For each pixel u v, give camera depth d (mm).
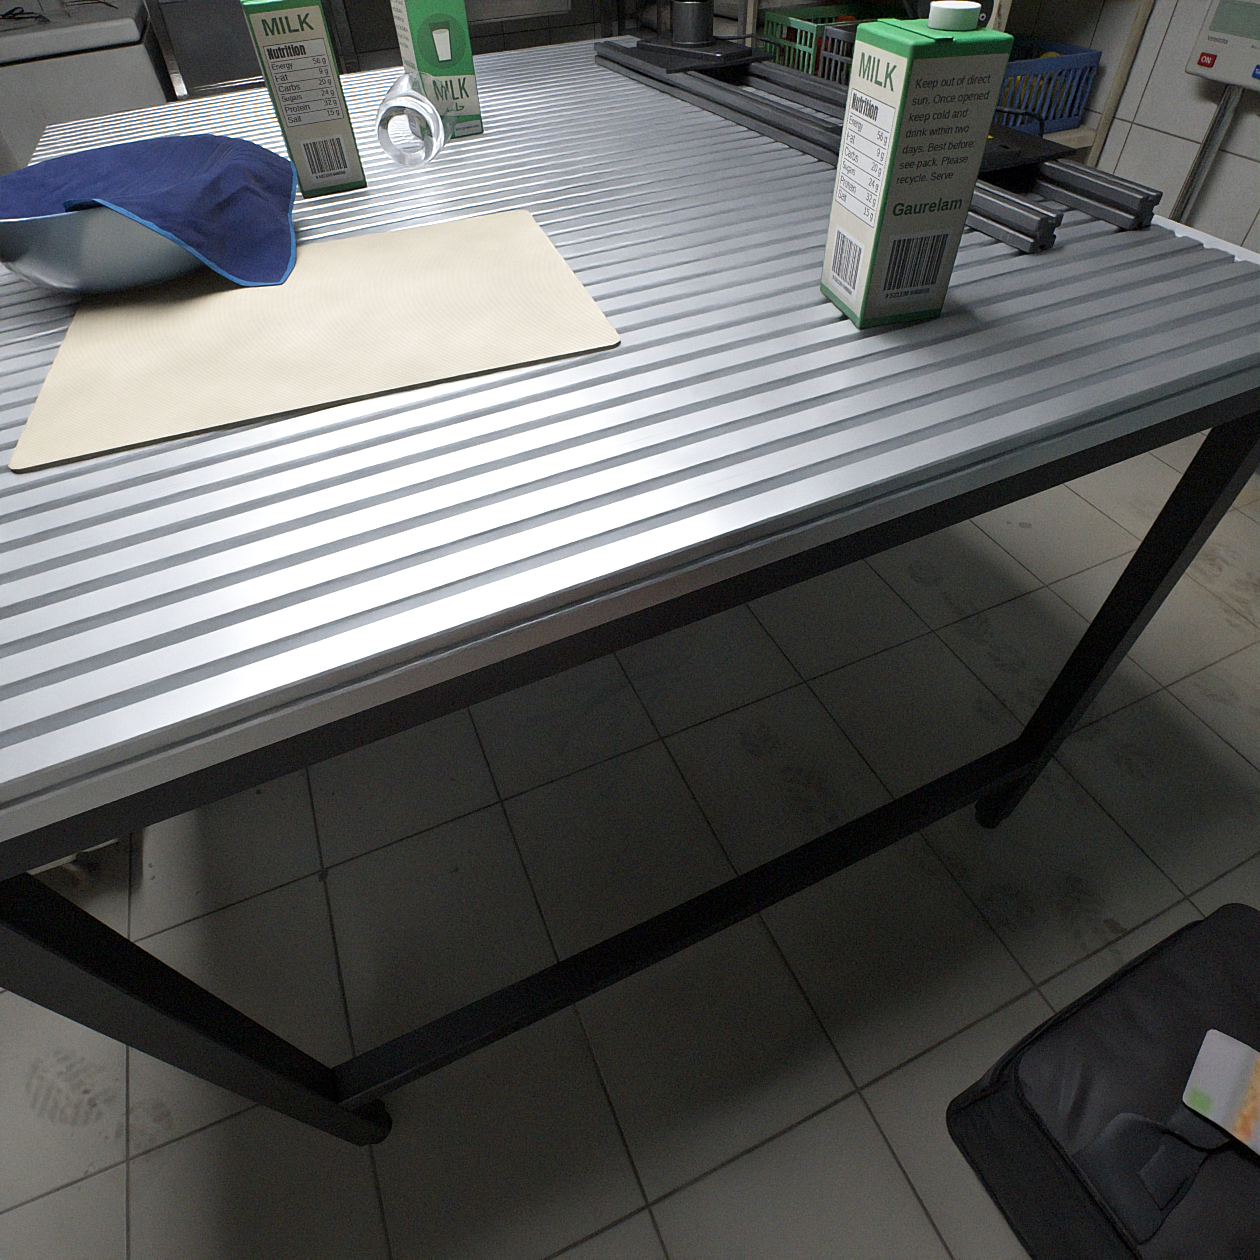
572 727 1333
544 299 593
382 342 553
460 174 841
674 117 979
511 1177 883
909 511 447
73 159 695
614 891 1125
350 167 803
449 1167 892
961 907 1086
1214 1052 674
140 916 1119
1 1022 1017
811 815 1198
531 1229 847
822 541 429
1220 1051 673
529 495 424
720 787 1239
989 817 1144
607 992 1026
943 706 1333
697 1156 891
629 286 612
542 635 380
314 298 614
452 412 488
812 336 541
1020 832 1162
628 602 392
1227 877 1095
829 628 1471
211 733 333
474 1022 806
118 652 355
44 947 394
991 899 1092
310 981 1048
